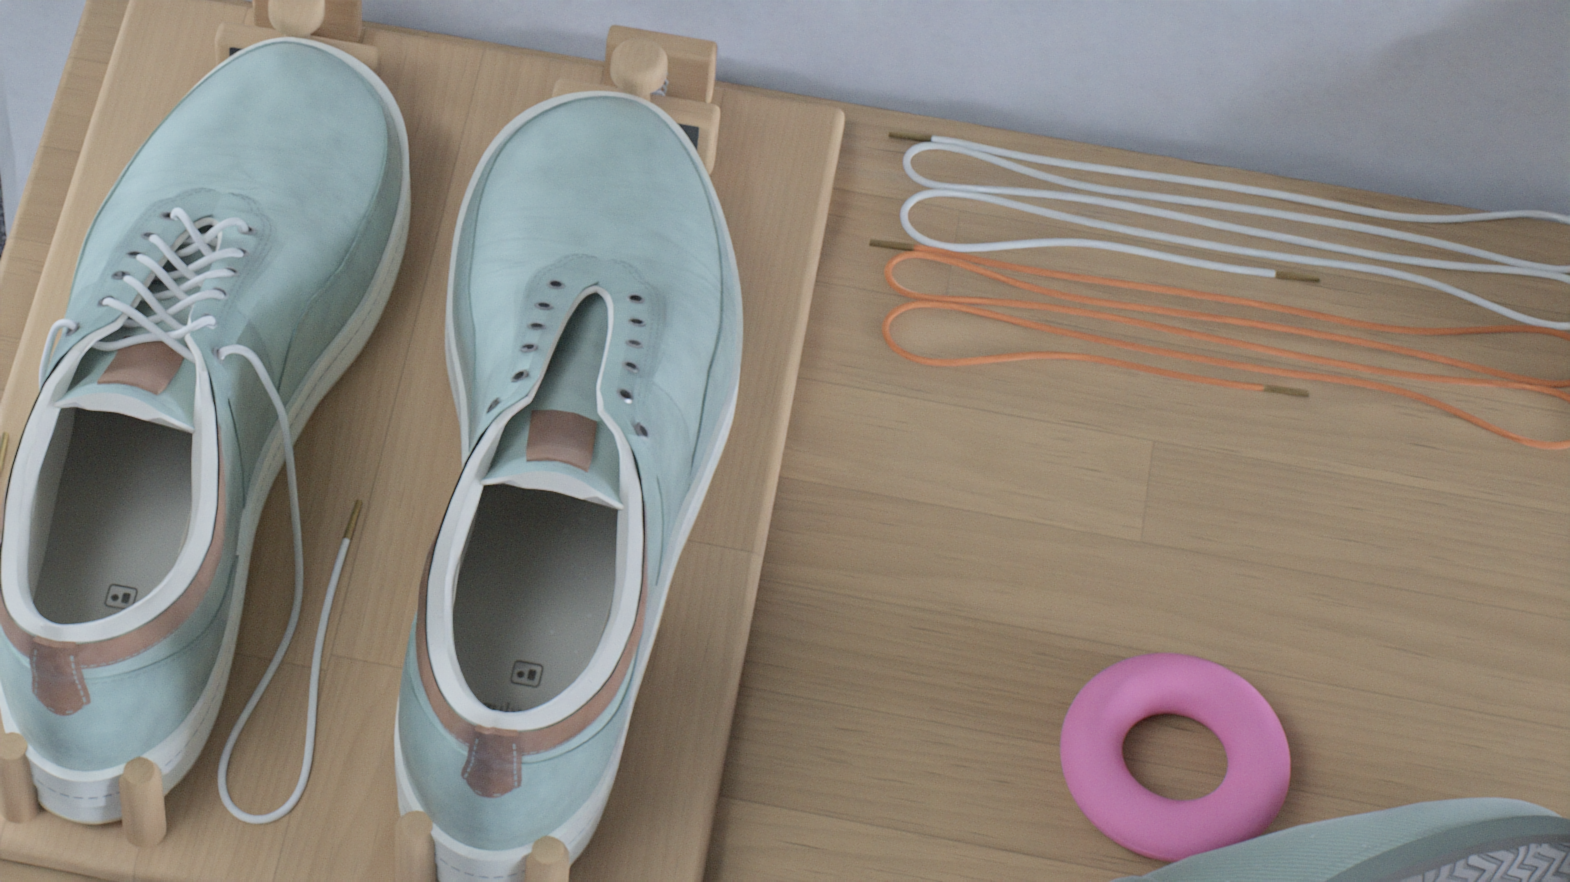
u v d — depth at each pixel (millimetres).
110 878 1379
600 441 1355
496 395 1362
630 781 1391
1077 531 1466
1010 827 1398
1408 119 1537
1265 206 1548
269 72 1490
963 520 1469
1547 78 1503
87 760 1342
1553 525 1466
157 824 1368
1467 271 1530
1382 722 1421
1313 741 1416
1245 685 1408
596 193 1456
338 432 1472
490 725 1282
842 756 1414
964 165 1560
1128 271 1531
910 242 1539
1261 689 1428
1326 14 1502
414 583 1436
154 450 1435
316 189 1459
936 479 1479
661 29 1590
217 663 1376
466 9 1606
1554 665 1433
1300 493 1475
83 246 1447
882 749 1415
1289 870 1295
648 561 1356
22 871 1390
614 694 1323
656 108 1500
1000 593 1451
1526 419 1492
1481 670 1432
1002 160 1558
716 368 1421
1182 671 1410
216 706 1396
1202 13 1516
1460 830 1295
